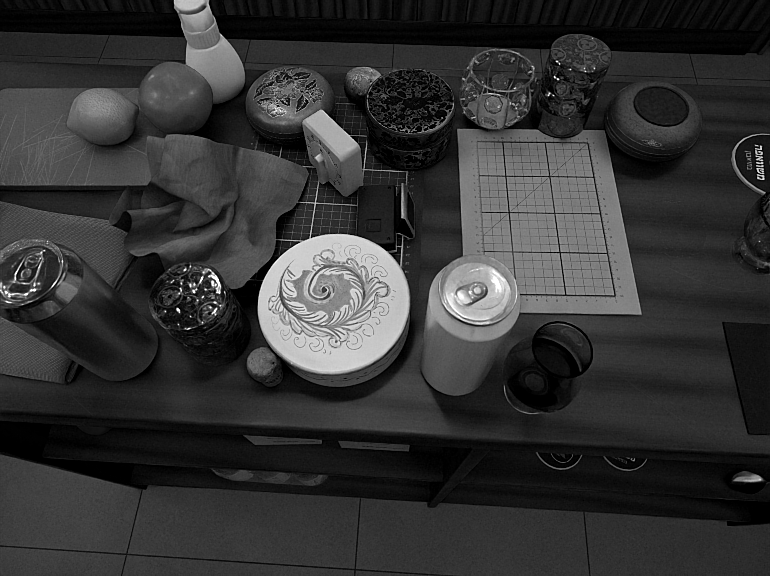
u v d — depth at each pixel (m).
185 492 1.477
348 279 0.499
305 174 0.612
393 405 0.506
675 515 1.337
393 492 1.367
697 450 0.486
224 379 0.519
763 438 0.489
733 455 0.486
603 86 0.680
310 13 2.129
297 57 2.204
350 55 2.206
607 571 1.382
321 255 0.510
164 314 0.448
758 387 0.503
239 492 1.475
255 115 0.607
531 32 2.142
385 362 0.497
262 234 0.570
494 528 1.429
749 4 1.988
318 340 0.476
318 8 2.107
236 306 0.489
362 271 0.502
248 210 0.598
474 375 0.449
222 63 0.627
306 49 2.224
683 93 0.613
